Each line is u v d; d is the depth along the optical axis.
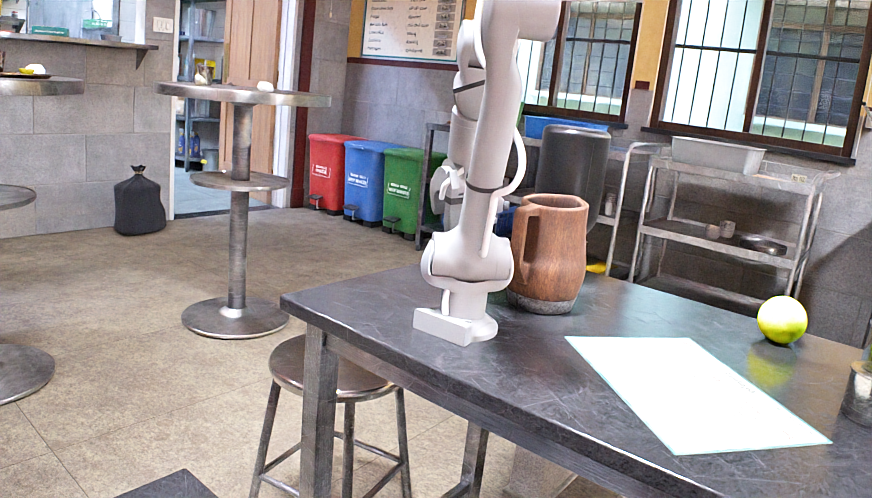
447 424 1.977
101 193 3.691
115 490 1.457
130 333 2.340
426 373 0.742
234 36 5.137
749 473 0.570
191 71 5.800
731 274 3.347
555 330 0.895
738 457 0.597
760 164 3.185
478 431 1.387
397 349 0.771
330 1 4.755
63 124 3.413
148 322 2.462
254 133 5.001
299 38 4.611
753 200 3.230
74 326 2.330
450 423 1.985
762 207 3.205
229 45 5.196
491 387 0.697
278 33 4.627
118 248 3.372
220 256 3.451
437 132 4.532
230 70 5.234
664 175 3.522
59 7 7.665
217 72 6.267
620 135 3.660
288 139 4.758
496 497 1.632
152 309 2.598
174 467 1.584
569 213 0.921
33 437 1.607
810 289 3.097
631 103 3.593
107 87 3.568
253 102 2.085
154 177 3.952
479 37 0.746
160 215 3.719
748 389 0.757
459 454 1.816
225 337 2.386
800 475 0.572
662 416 0.667
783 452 0.613
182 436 1.727
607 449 0.600
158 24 3.707
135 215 3.577
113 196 3.758
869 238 2.895
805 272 3.104
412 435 1.890
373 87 4.886
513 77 0.666
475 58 0.842
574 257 0.940
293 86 4.675
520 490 1.629
